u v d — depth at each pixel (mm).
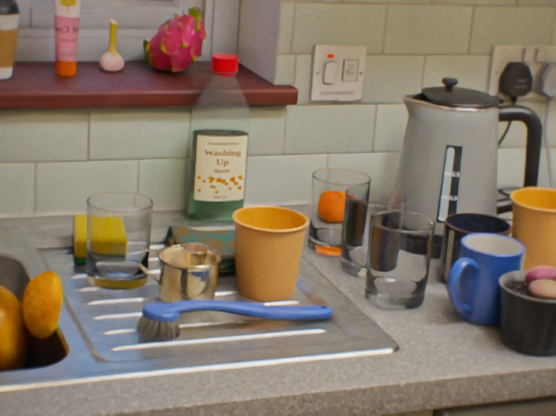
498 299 1540
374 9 1920
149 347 1430
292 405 1340
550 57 2050
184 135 1871
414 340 1496
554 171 2135
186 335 1470
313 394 1345
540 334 1464
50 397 1286
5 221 1790
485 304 1543
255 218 1636
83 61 1957
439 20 1966
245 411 1321
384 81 1964
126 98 1792
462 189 1762
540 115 2092
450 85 1777
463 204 1767
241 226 1569
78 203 1843
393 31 1943
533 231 1725
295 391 1342
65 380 1318
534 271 1481
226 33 2030
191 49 1878
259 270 1573
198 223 1839
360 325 1521
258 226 1640
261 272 1573
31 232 1748
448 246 1660
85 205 1848
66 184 1828
